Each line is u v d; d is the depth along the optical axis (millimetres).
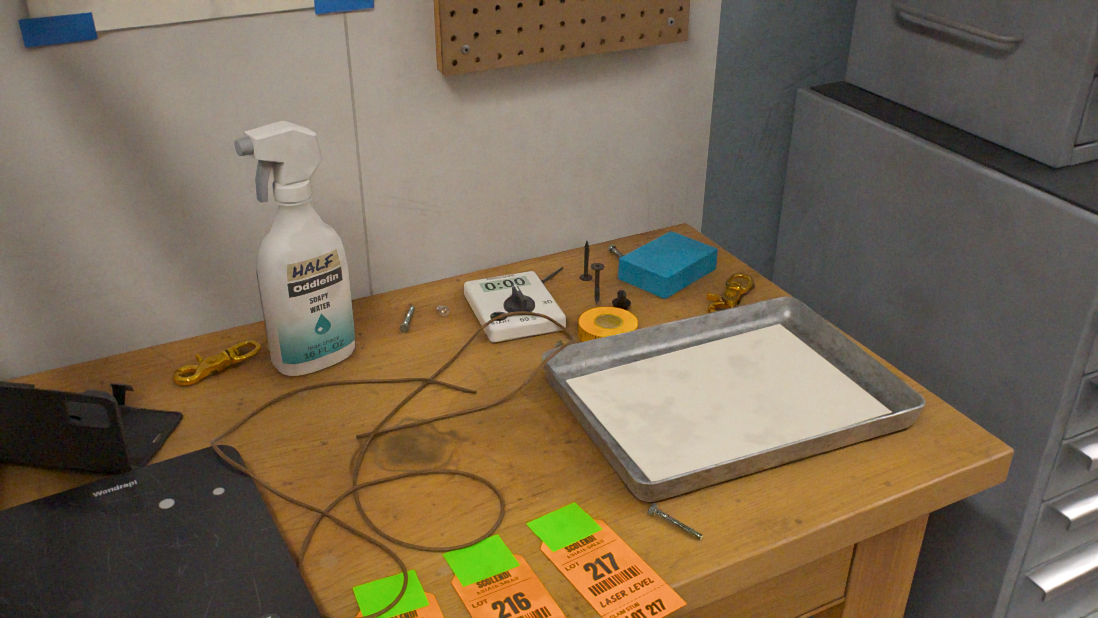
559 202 1238
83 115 944
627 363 1025
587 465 891
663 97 1239
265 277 952
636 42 1156
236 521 792
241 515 798
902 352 1247
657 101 1237
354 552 797
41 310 1008
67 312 1020
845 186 1270
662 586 766
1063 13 1017
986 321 1118
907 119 1199
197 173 1017
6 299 987
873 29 1249
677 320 1051
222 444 914
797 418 943
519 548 802
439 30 1050
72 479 871
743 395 974
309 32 1005
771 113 1330
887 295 1248
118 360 1031
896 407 960
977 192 1088
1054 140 1059
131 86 951
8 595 725
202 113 993
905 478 879
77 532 781
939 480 879
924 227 1168
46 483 866
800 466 892
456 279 1183
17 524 788
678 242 1206
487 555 793
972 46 1124
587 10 1108
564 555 794
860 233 1265
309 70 1022
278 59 1003
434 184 1147
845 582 964
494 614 741
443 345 1059
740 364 1021
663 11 1155
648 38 1161
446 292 1156
